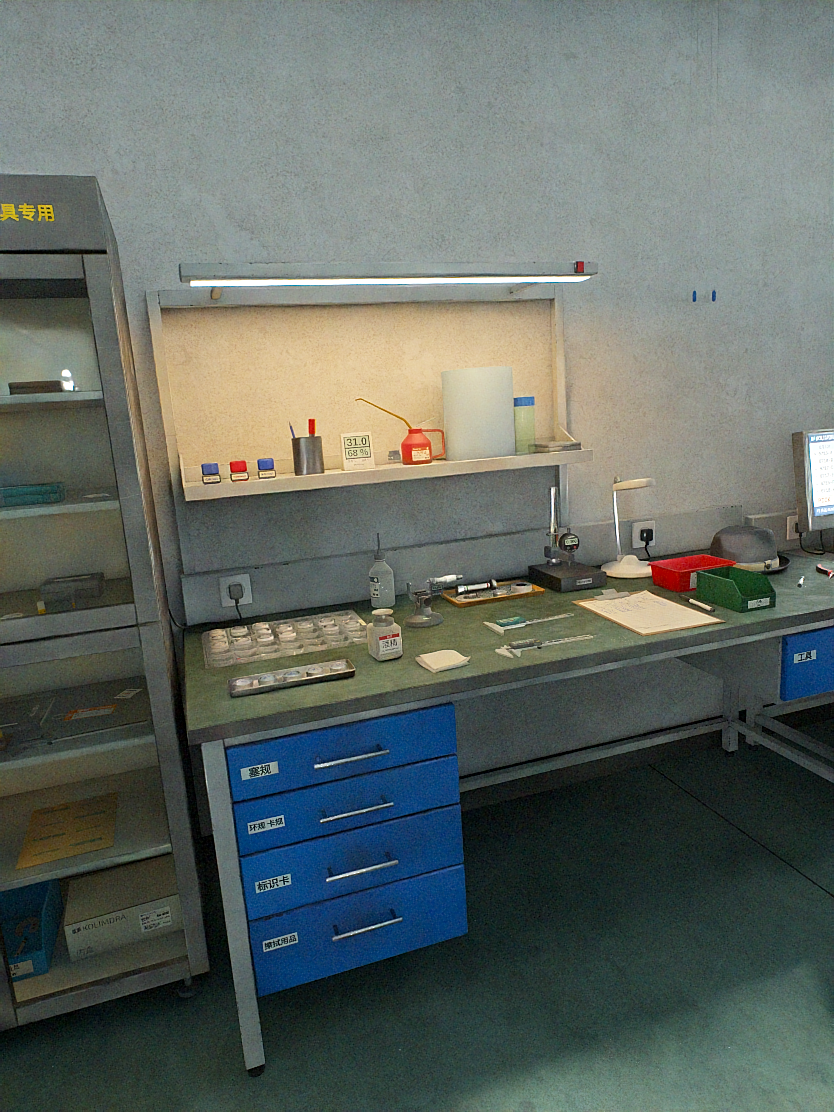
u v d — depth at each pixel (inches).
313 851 56.20
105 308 52.93
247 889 54.98
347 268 63.66
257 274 61.37
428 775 58.30
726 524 96.86
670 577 76.90
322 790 55.54
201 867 72.01
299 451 72.71
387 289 77.45
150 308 70.44
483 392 75.50
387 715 56.68
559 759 94.38
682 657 83.34
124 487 55.46
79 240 51.65
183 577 75.46
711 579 71.42
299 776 54.73
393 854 58.54
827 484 92.87
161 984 63.50
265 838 54.72
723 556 83.13
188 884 62.68
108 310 53.01
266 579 78.25
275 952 56.67
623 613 70.08
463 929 62.04
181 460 72.59
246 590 77.39
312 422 72.29
